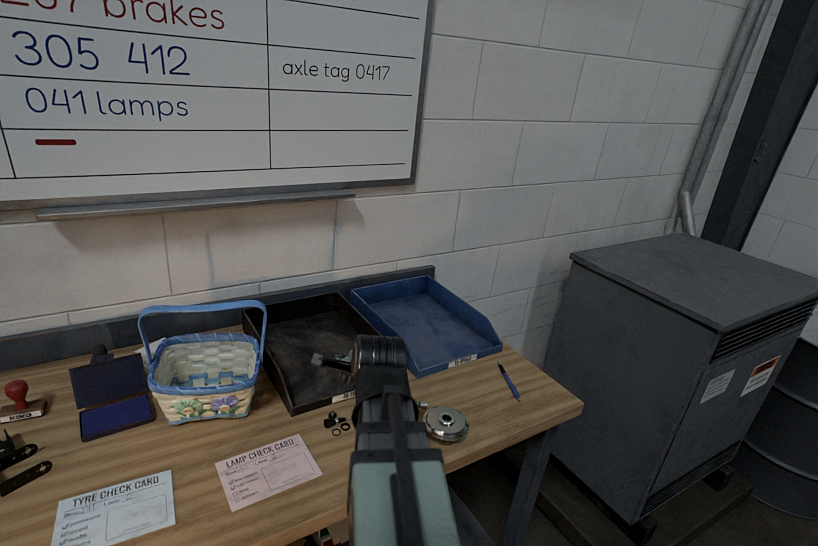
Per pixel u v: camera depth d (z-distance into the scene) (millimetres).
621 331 1511
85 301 1005
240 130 1004
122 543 659
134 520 688
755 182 2170
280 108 1028
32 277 938
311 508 733
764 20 1751
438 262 1484
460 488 1903
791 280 1572
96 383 872
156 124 921
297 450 832
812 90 2058
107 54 839
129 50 852
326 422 893
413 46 1125
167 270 1066
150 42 863
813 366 1755
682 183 1993
